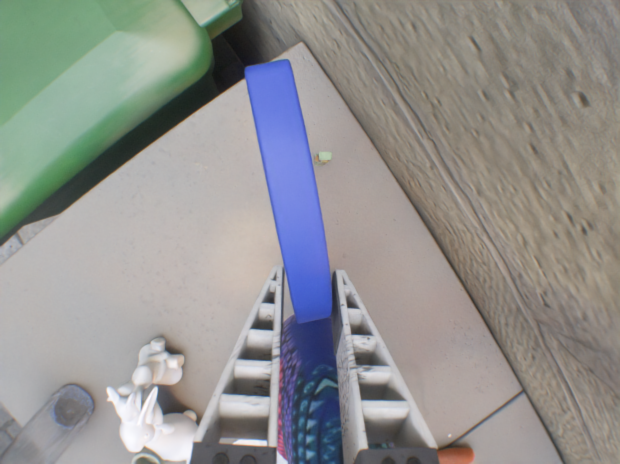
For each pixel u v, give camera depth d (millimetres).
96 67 477
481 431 610
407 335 581
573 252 269
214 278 550
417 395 593
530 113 224
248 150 537
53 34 464
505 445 618
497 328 562
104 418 557
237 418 142
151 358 508
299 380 232
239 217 545
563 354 393
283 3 506
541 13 167
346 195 553
